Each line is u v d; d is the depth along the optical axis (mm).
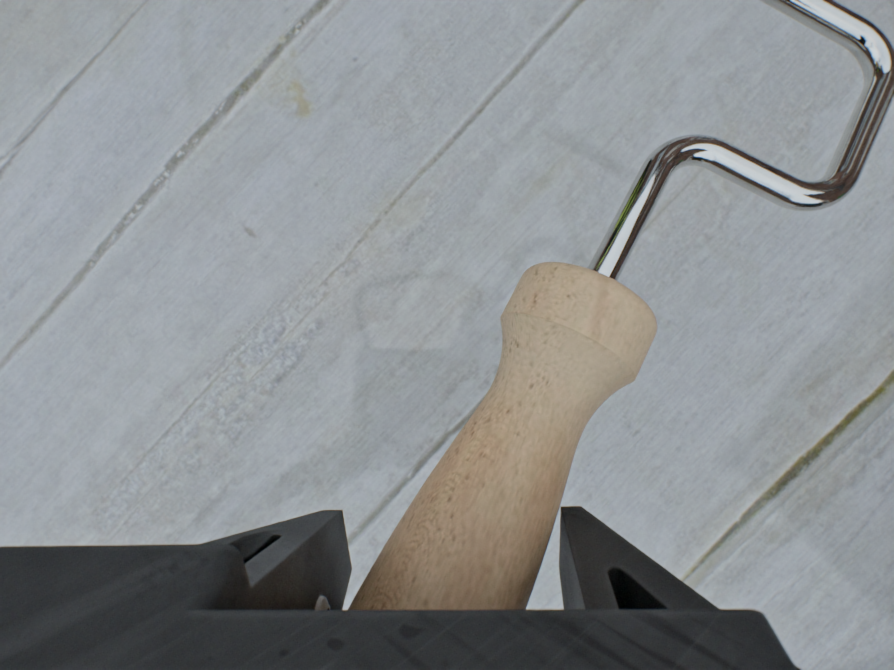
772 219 209
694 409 212
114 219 203
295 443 208
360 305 206
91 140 201
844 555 216
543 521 94
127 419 206
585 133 206
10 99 200
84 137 201
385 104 203
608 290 97
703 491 213
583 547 92
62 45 199
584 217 207
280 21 201
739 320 210
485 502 91
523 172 206
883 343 212
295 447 208
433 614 51
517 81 204
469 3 203
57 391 205
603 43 204
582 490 212
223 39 201
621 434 211
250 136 203
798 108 207
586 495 212
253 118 202
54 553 62
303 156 203
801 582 216
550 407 98
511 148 205
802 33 206
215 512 208
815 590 216
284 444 208
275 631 50
